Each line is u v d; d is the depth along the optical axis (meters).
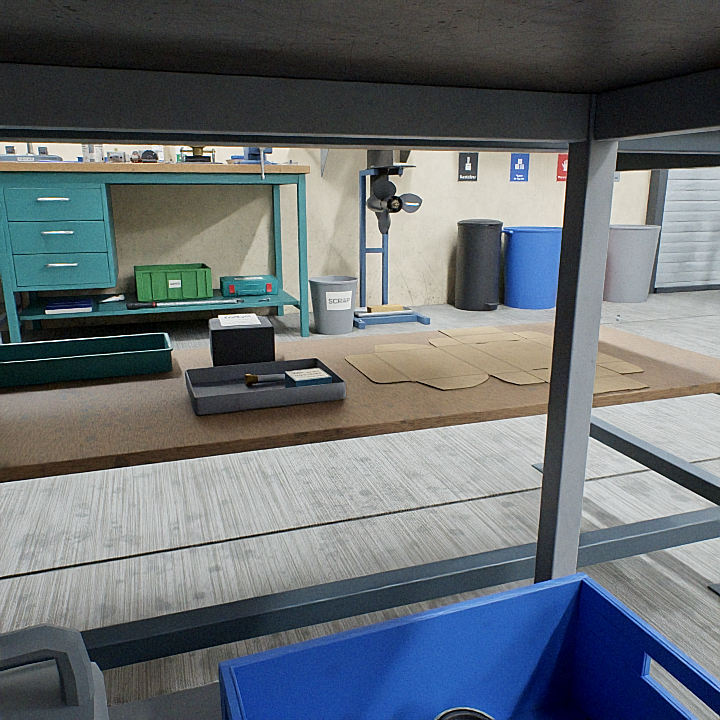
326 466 1.843
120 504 1.621
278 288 3.963
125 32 0.434
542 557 0.880
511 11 0.386
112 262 3.086
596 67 0.560
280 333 3.586
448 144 0.806
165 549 1.418
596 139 0.713
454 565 0.998
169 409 0.990
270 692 0.583
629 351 1.342
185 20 0.404
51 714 0.458
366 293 4.308
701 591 1.263
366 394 1.061
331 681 0.605
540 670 0.702
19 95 0.538
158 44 0.469
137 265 3.803
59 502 1.632
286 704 0.593
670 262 4.957
